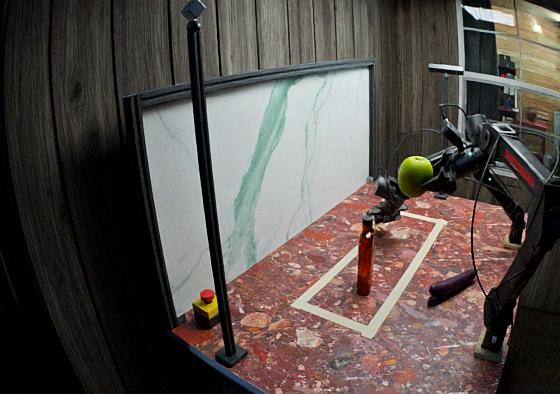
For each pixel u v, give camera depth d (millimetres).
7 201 796
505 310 726
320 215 1586
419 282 1113
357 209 1634
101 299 917
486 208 1549
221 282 807
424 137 2380
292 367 846
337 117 1574
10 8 524
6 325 2159
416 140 2422
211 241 781
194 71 661
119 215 940
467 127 859
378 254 1286
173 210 963
